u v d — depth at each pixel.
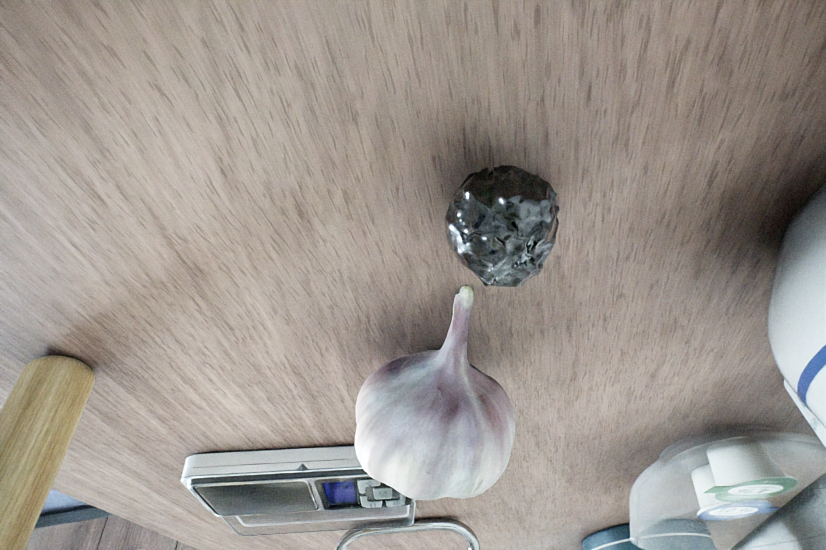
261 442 0.243
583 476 0.311
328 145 0.118
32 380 0.165
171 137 0.114
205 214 0.132
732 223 0.147
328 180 0.126
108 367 0.185
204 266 0.147
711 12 0.101
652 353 0.202
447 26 0.099
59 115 0.109
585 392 0.224
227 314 0.165
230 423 0.226
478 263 0.115
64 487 0.271
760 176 0.134
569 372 0.209
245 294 0.158
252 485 0.244
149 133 0.113
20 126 0.110
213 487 0.243
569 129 0.119
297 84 0.106
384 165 0.124
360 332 0.178
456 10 0.097
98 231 0.134
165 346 0.177
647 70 0.109
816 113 0.120
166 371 0.189
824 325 0.116
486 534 0.404
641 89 0.112
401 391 0.157
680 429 0.263
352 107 0.111
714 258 0.159
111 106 0.108
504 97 0.112
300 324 0.172
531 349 0.193
